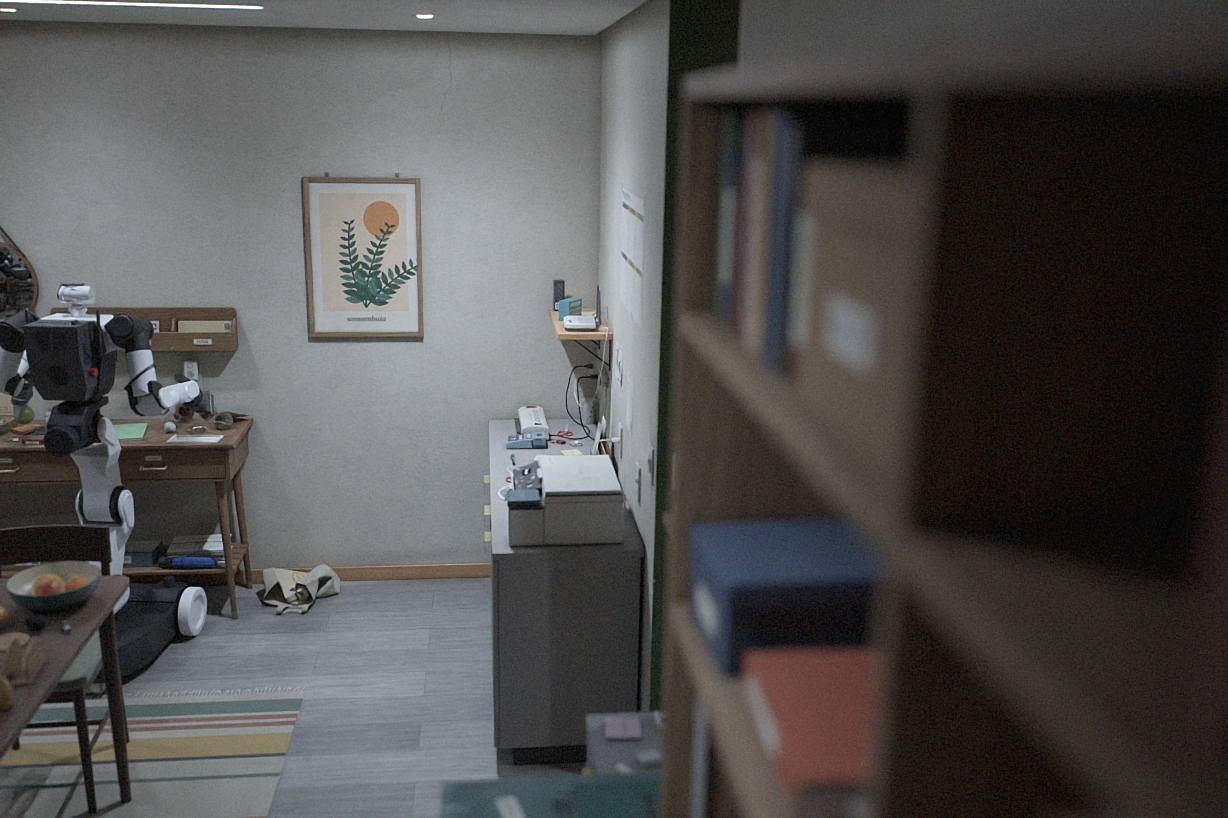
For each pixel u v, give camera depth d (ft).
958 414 1.956
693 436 4.303
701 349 3.793
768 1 6.678
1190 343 1.974
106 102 15.324
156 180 15.635
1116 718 1.391
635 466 12.506
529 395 16.963
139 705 13.588
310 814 11.578
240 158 15.692
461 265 16.388
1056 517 2.025
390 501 17.109
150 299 16.005
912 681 2.071
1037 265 1.908
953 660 2.071
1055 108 1.847
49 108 15.261
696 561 4.249
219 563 16.032
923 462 1.970
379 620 15.993
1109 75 1.403
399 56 15.610
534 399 16.986
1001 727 2.116
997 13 3.723
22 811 11.517
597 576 12.010
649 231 11.508
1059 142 1.862
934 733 2.103
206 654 14.908
